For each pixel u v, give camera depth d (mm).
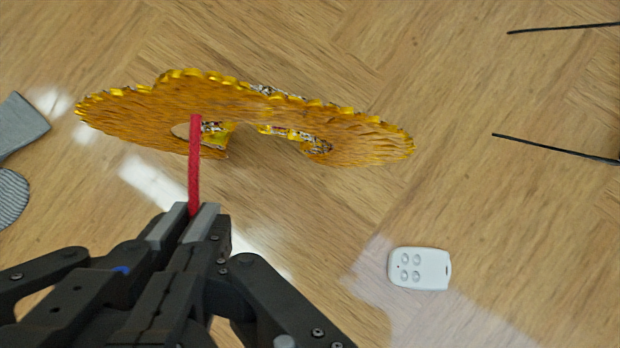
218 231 166
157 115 277
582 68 451
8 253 470
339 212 450
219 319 445
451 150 450
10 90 493
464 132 451
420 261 425
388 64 466
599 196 434
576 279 426
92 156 476
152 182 468
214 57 480
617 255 426
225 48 481
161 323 102
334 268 444
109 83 485
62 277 132
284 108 239
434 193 446
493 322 427
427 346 428
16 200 471
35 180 477
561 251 430
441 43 464
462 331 428
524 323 424
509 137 439
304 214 452
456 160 448
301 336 107
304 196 455
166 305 108
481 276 433
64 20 498
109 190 470
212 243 158
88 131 480
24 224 472
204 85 211
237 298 136
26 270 129
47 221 471
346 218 449
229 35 482
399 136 283
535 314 425
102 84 486
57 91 488
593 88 447
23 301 462
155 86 222
